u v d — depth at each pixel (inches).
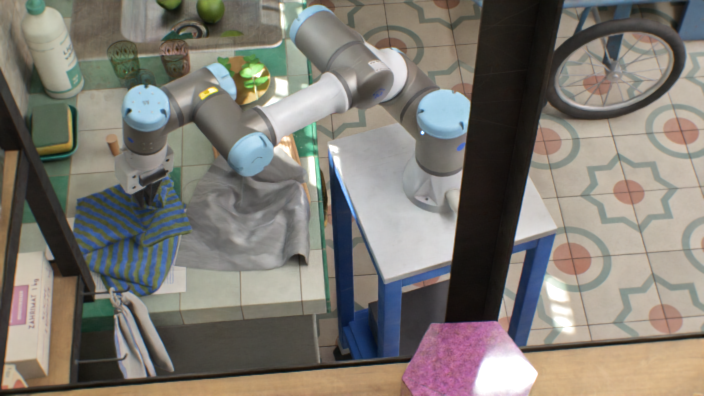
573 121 119.16
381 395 30.39
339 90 57.54
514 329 81.61
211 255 69.28
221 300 67.42
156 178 61.20
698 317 104.35
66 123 73.79
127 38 83.74
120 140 75.17
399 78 66.21
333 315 104.99
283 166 69.53
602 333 103.45
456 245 26.12
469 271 27.24
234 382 30.69
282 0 83.24
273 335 70.94
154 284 66.88
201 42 80.56
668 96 121.14
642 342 31.35
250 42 80.47
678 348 31.15
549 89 113.53
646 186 113.74
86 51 80.16
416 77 67.54
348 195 72.04
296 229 68.31
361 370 30.86
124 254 68.53
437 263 68.38
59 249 57.06
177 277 68.42
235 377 30.78
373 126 119.09
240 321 68.95
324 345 103.06
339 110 58.34
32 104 77.25
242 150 54.36
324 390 30.50
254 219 70.65
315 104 57.09
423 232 69.78
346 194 73.11
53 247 56.85
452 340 25.63
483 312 29.17
